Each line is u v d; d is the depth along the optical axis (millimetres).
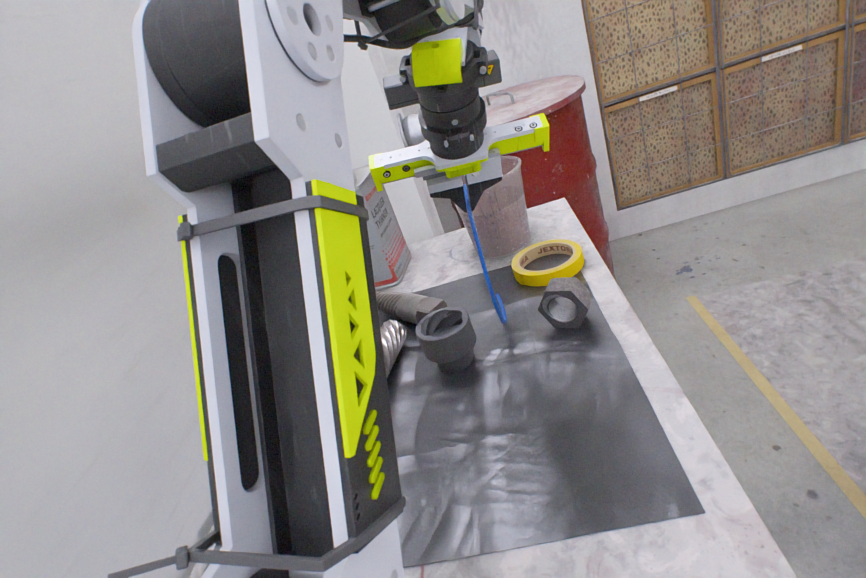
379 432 202
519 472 445
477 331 649
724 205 2481
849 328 1617
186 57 190
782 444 1361
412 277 848
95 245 422
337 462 181
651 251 2376
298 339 224
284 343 227
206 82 194
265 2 181
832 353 1557
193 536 439
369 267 215
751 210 2396
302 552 223
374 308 213
